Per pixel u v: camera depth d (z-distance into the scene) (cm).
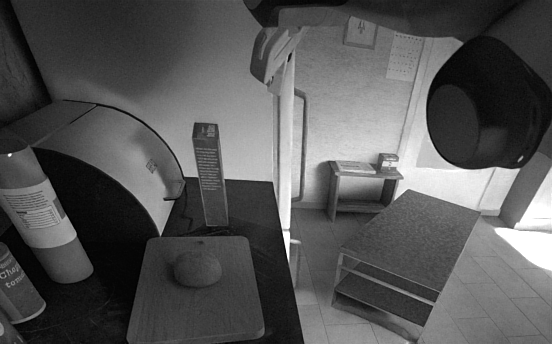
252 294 62.2
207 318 56.0
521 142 27.7
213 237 74.9
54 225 52.8
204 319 55.7
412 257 176.8
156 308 56.0
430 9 30.4
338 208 286.8
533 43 25.0
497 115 26.2
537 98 24.9
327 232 277.6
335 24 50.2
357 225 294.8
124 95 87.5
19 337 48.1
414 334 198.7
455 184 320.4
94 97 86.5
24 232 51.7
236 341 55.5
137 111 90.5
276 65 63.0
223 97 92.1
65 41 78.1
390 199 289.9
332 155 277.2
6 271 47.5
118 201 65.3
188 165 102.8
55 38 77.4
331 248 259.3
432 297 201.1
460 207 239.5
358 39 224.4
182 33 81.2
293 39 63.4
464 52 26.4
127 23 78.1
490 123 26.8
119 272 64.3
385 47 231.5
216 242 73.6
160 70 85.3
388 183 291.9
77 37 78.0
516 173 325.3
